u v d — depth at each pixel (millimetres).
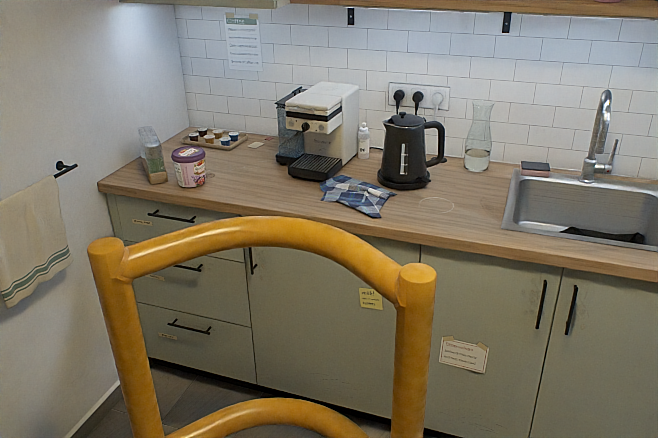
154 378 2484
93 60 1973
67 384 2087
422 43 2080
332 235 1434
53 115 1845
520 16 1934
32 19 1717
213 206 1941
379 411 2137
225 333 2226
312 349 2110
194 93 2494
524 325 1768
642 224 1960
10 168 1722
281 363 2197
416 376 1322
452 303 1819
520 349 1811
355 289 1922
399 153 1938
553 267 1651
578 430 1875
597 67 1925
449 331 1871
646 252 1612
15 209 1676
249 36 2290
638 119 1954
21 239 1714
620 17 1651
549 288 1684
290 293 2025
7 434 1860
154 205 2055
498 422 1971
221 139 2332
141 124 2264
